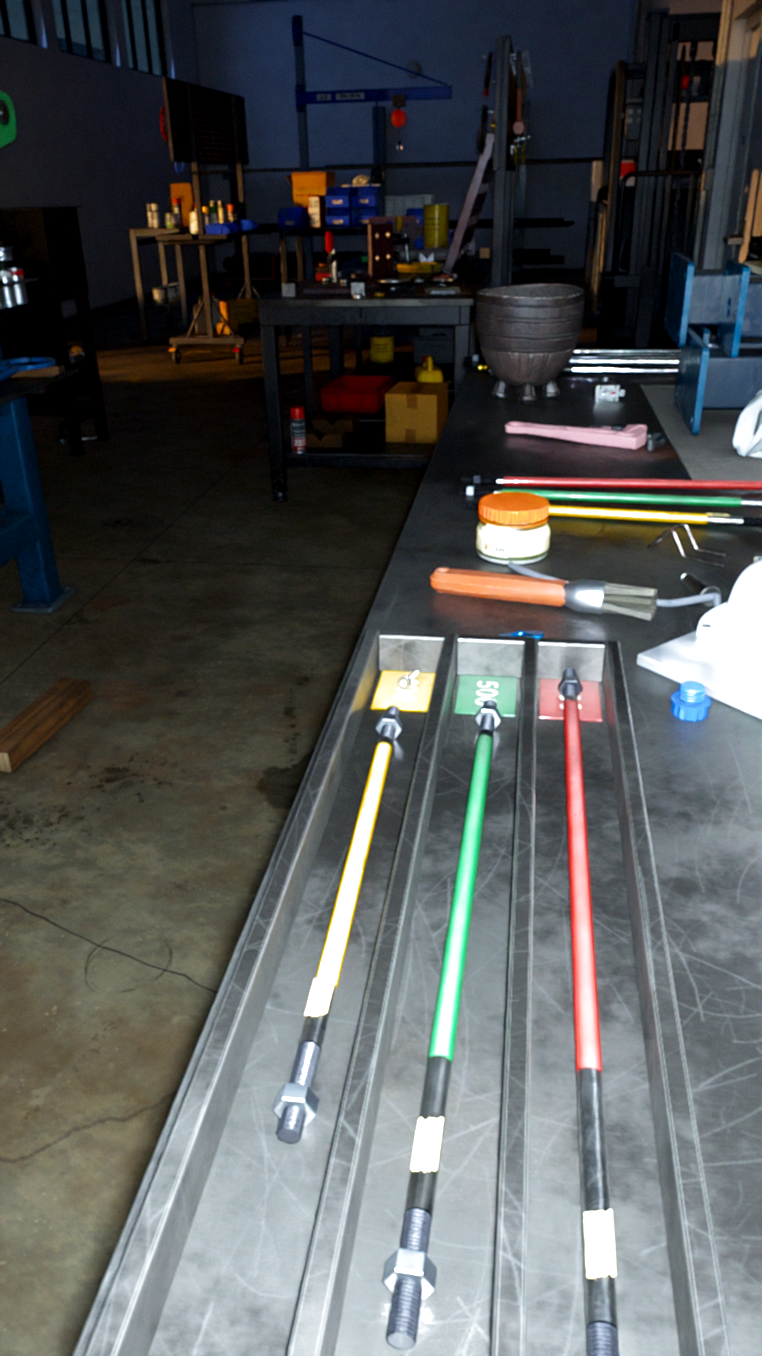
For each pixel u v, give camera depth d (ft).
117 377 24.336
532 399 6.191
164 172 44.255
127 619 10.732
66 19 35.359
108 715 8.794
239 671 9.524
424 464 13.992
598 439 5.206
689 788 2.303
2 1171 4.736
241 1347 1.221
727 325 5.422
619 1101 1.531
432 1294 1.273
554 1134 1.481
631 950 1.828
